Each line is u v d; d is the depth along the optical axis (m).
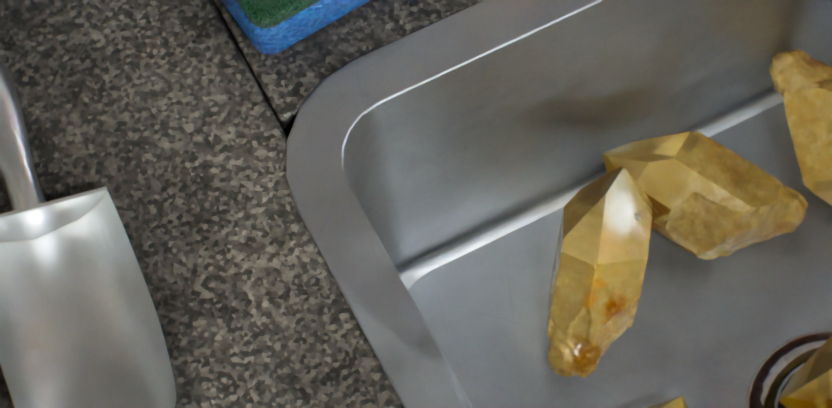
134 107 0.940
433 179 1.021
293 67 0.946
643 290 1.081
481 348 1.070
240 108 0.939
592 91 1.024
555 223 1.097
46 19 0.959
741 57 1.071
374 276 0.903
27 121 0.938
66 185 0.925
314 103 0.937
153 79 0.945
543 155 1.056
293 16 0.930
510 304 1.079
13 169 0.901
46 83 0.946
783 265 1.085
